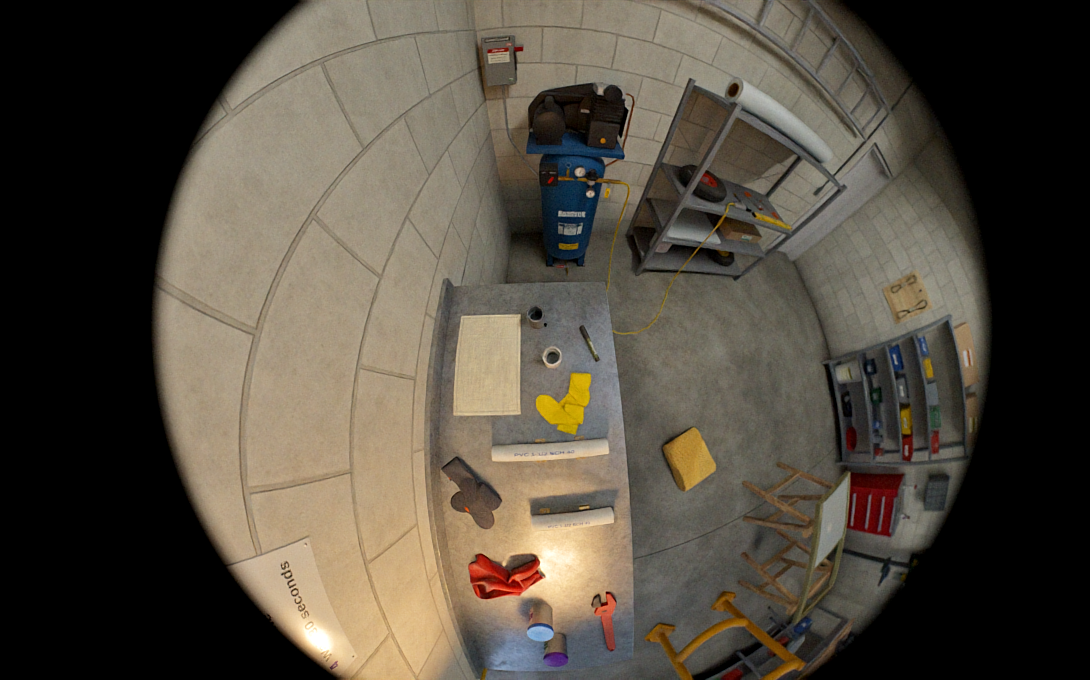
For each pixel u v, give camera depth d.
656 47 0.568
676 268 1.825
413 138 0.377
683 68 0.654
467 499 0.468
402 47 0.185
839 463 1.258
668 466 1.328
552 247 1.554
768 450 1.393
